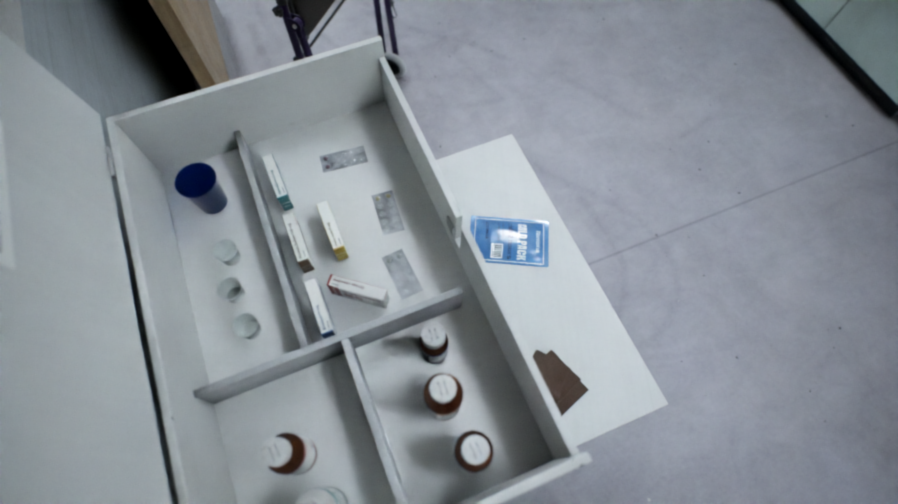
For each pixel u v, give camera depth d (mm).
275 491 777
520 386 828
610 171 2024
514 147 1386
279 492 776
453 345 866
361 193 987
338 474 786
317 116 1039
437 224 959
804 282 1832
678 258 1872
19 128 636
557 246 1266
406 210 971
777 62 2248
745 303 1801
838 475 1577
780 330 1762
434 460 793
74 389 543
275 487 779
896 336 1752
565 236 1277
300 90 961
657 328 1766
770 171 2021
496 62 2254
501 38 2311
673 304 1801
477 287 868
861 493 1556
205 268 925
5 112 623
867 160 2040
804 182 2000
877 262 1862
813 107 2148
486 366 852
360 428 813
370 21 2357
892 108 2106
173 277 861
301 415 821
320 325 834
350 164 1013
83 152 754
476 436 679
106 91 1149
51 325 550
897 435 1623
